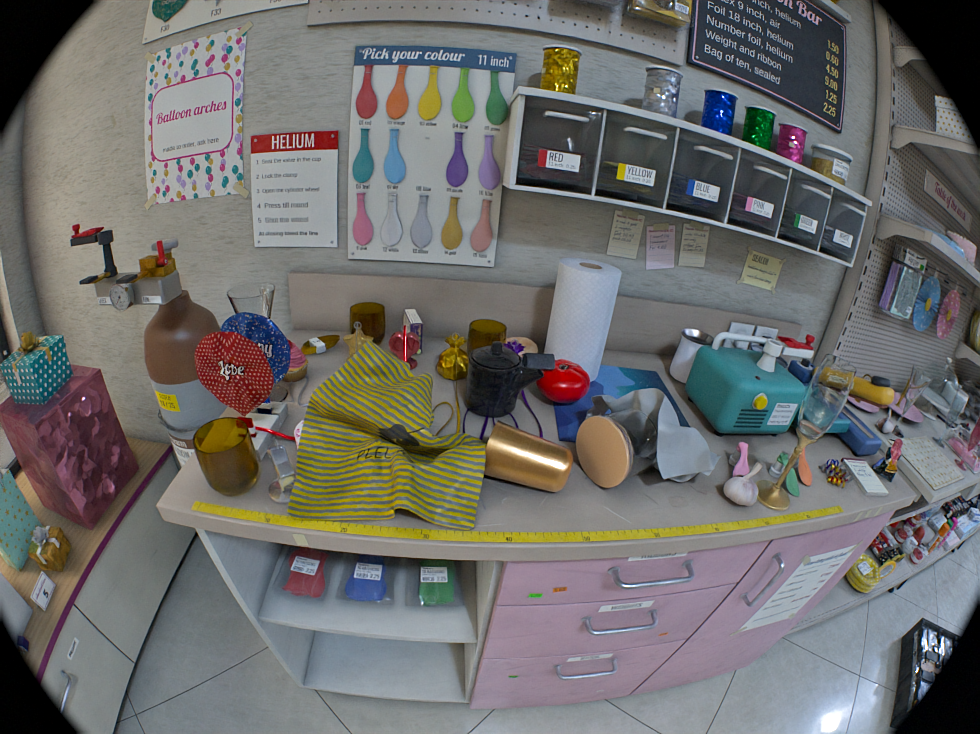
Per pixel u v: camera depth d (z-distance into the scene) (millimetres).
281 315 936
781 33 594
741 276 931
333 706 891
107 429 844
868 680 823
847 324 934
